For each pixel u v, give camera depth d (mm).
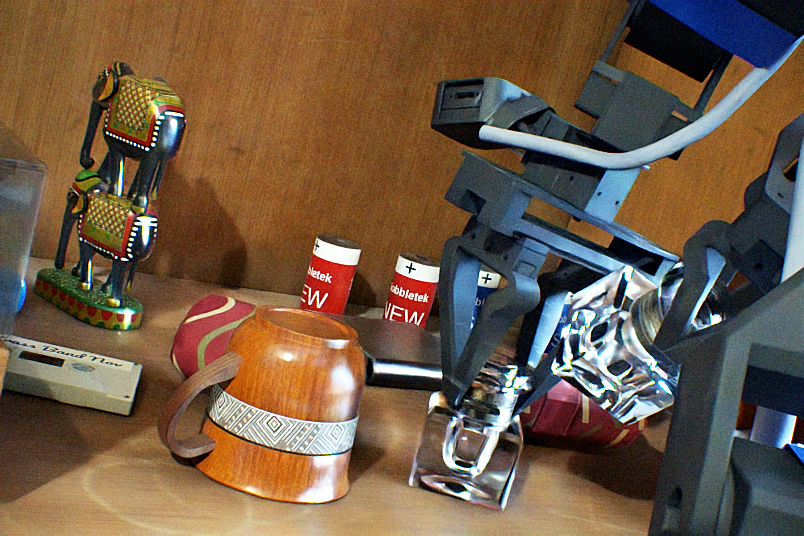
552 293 706
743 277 925
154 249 956
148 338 800
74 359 694
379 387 830
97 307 794
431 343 902
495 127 675
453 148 1042
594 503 719
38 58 881
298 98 971
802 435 764
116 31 898
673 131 624
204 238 971
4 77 875
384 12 982
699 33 611
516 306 624
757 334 216
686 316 561
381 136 1011
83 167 831
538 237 625
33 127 892
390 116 1009
